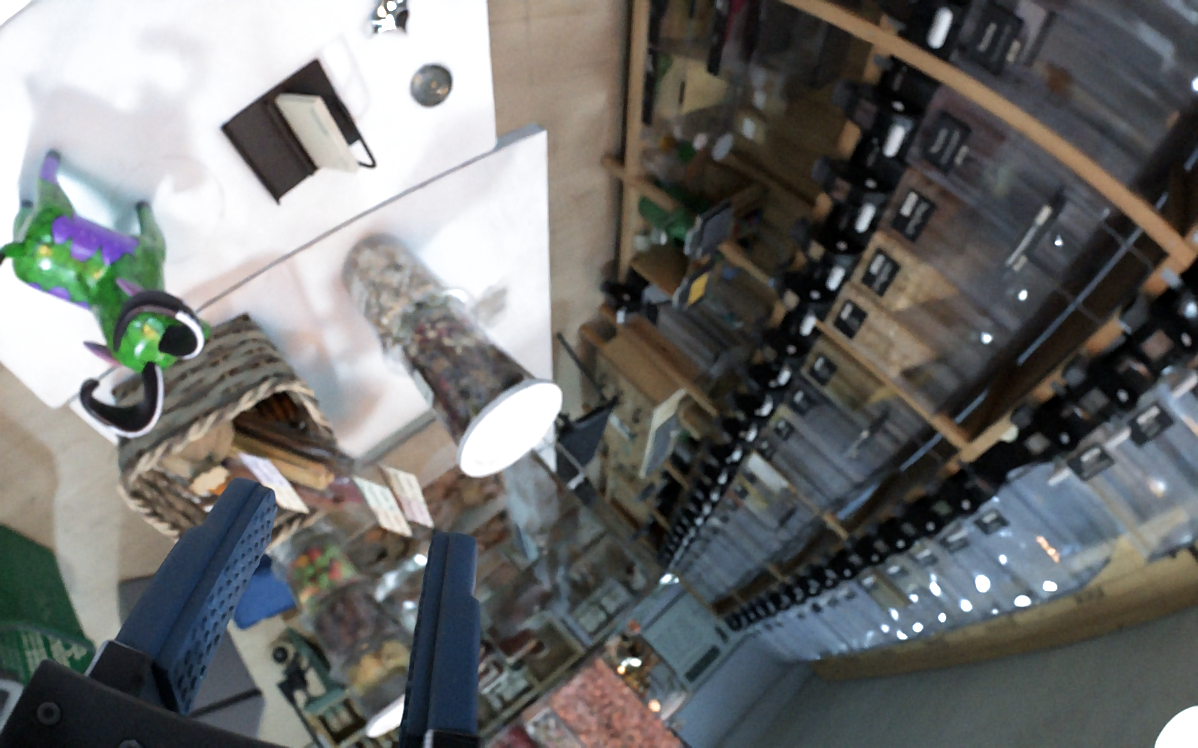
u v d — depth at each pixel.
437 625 0.101
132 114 0.317
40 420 1.041
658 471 3.737
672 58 1.602
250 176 0.435
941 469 1.584
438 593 0.109
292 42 0.380
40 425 1.047
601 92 1.823
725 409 3.417
